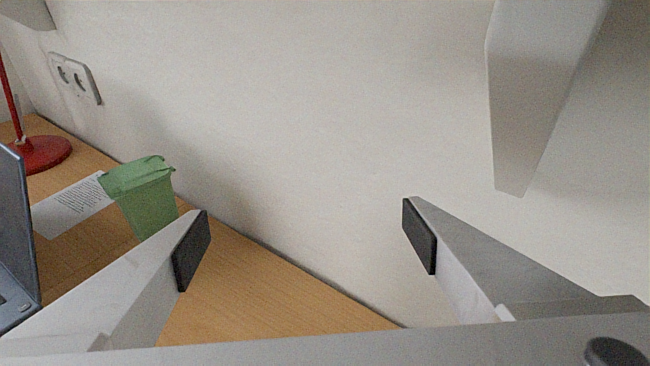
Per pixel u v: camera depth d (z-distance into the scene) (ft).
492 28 0.282
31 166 2.585
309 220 1.742
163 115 2.071
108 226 2.179
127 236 2.113
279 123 1.528
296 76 1.346
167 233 0.371
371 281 1.691
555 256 1.095
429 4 0.956
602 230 0.980
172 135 2.124
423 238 0.362
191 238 0.372
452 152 1.126
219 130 1.815
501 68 0.314
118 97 2.294
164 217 1.900
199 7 1.468
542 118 0.382
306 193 1.653
